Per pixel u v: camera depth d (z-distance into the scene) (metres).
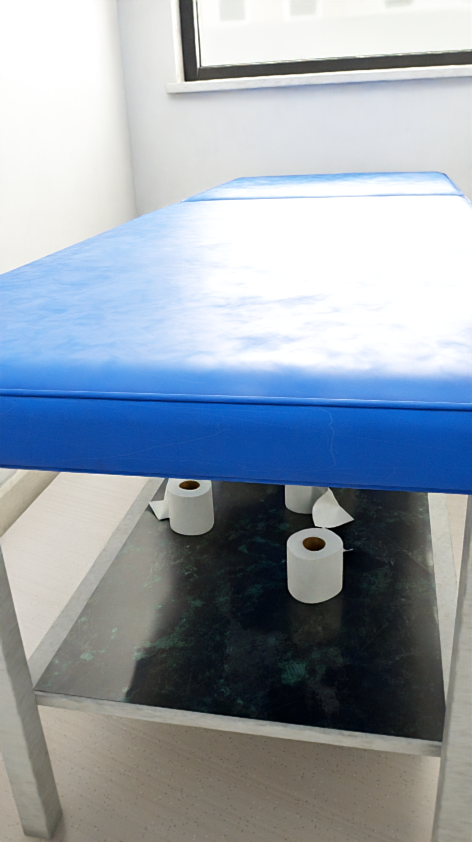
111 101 2.133
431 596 0.972
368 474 0.438
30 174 1.670
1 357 0.522
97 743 1.030
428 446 0.421
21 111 1.615
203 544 1.122
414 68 2.013
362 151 2.167
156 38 2.154
